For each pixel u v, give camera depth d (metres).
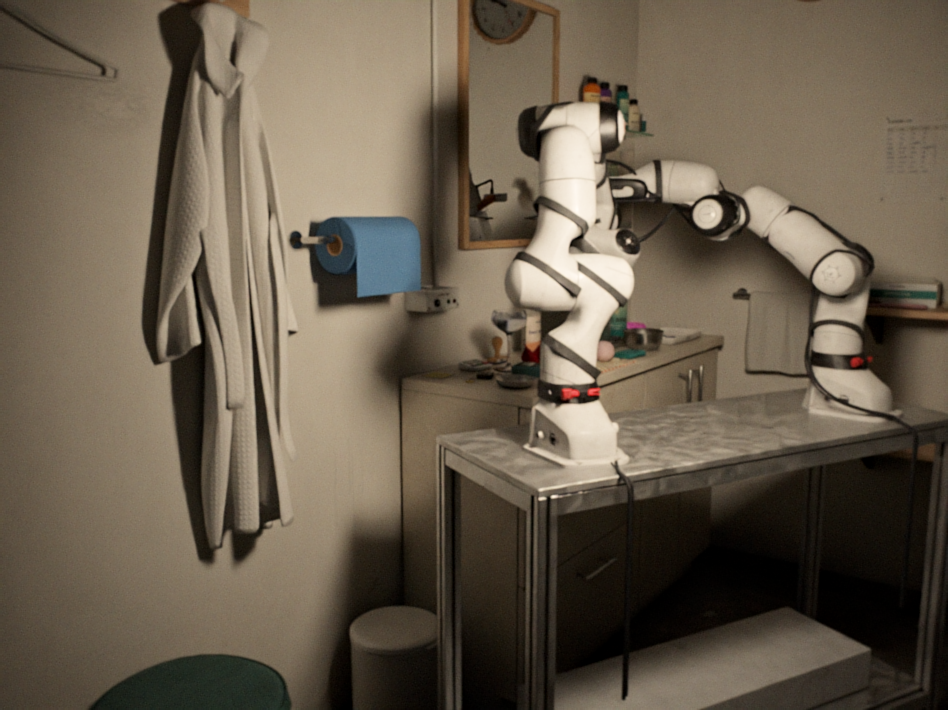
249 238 1.663
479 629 2.160
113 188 1.530
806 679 1.984
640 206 3.224
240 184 1.624
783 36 2.849
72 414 1.506
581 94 2.845
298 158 1.874
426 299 2.164
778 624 2.209
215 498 1.698
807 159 2.854
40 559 1.484
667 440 1.784
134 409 1.605
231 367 1.637
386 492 2.220
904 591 1.941
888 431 1.878
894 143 2.693
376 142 2.069
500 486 1.587
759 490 3.095
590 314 1.645
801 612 2.433
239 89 1.599
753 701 1.909
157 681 1.567
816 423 1.931
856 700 2.043
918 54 2.627
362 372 2.104
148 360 1.619
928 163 2.645
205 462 1.680
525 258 1.626
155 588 1.678
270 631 1.936
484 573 2.127
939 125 2.615
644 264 3.244
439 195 2.284
